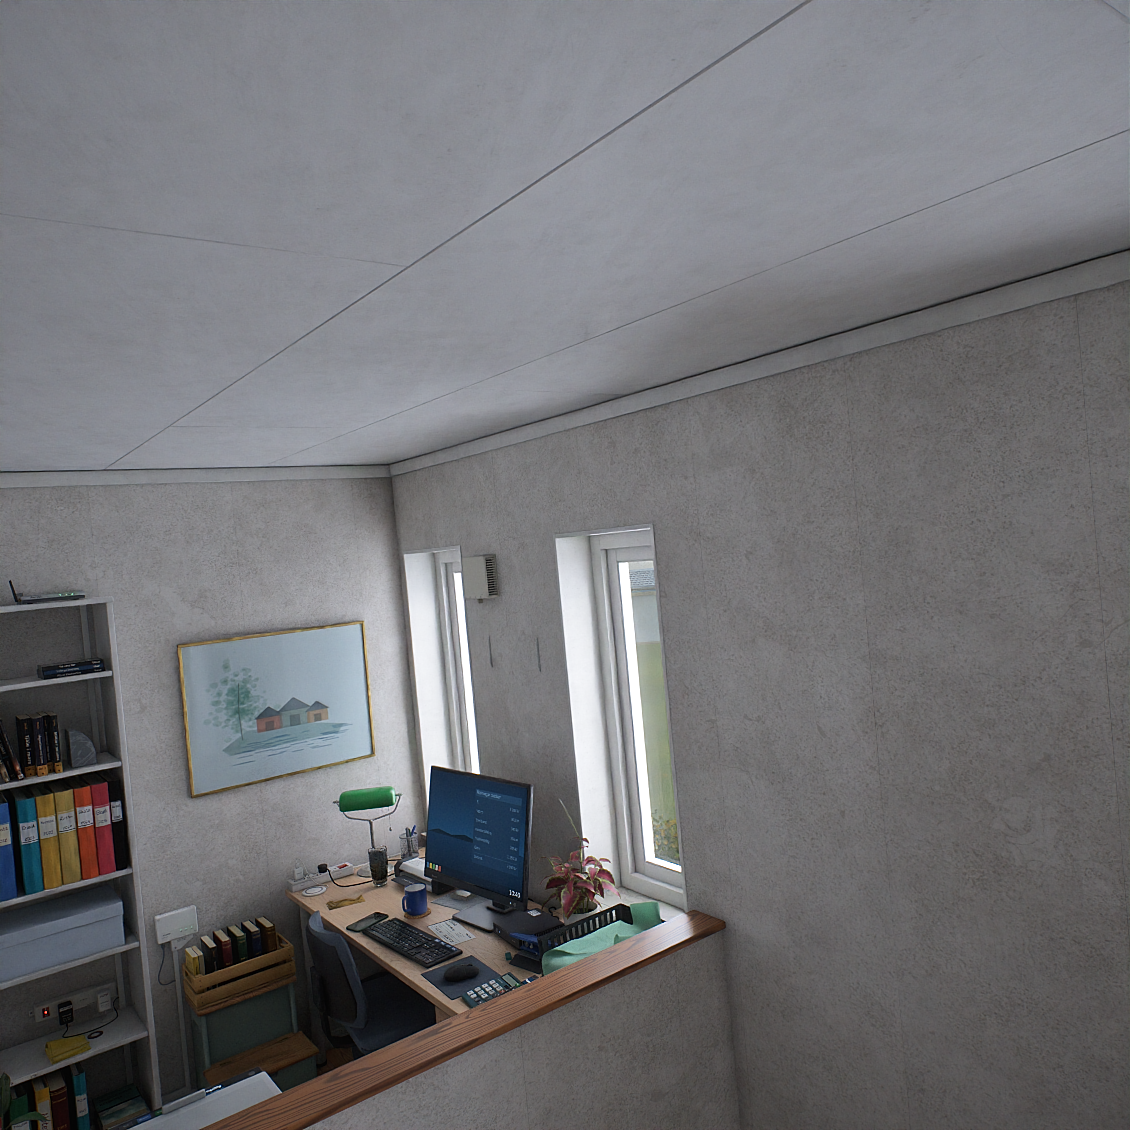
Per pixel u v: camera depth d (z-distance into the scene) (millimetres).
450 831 3304
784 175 1164
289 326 1662
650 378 2537
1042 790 1867
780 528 2357
